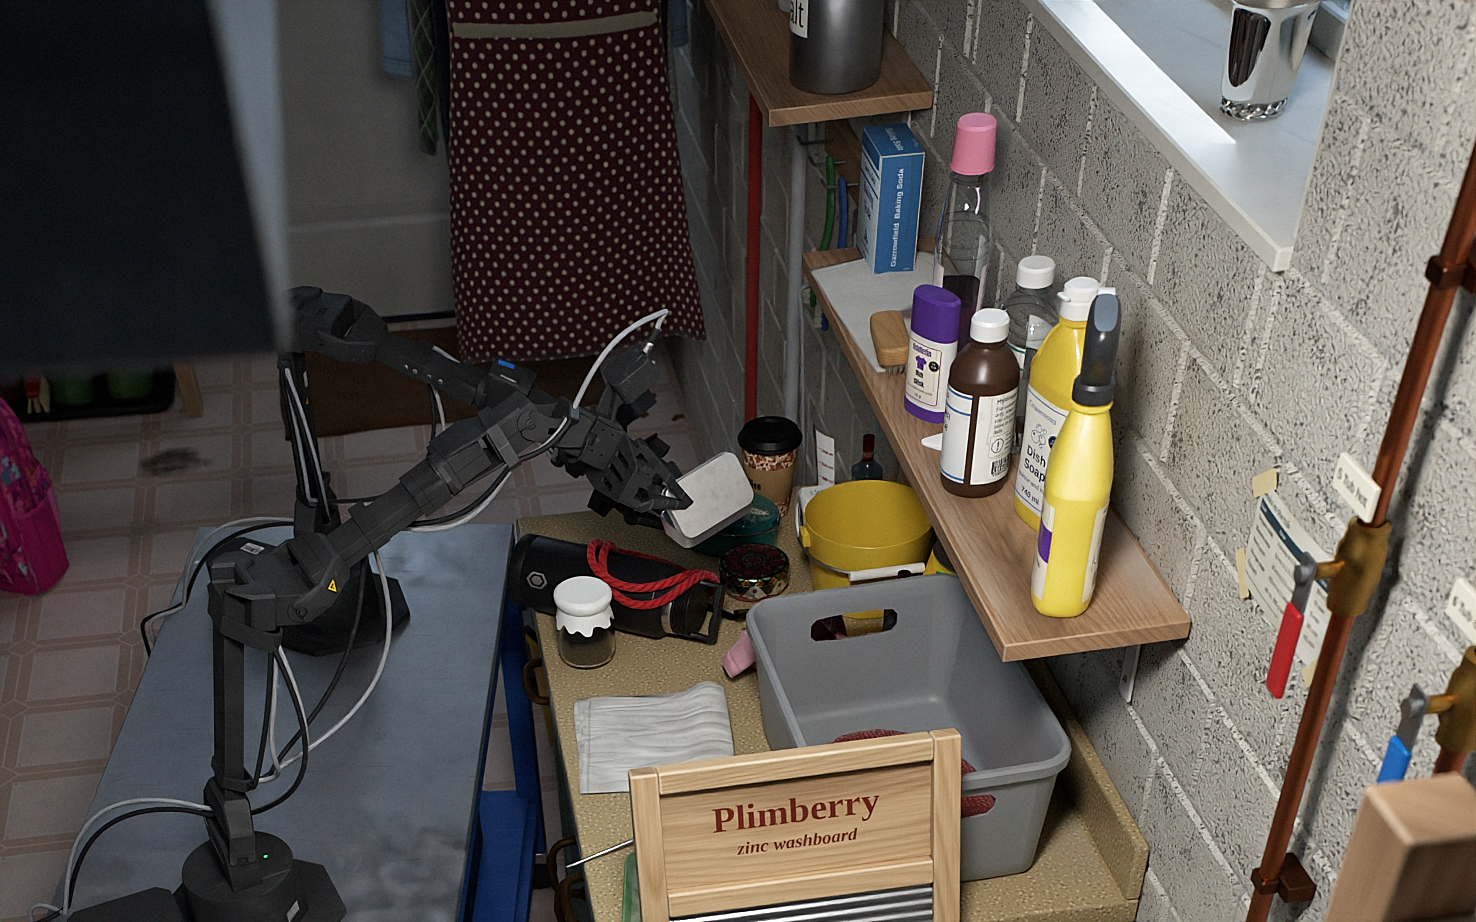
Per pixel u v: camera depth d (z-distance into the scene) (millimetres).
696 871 1674
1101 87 1675
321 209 4693
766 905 1697
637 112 3445
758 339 3466
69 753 3527
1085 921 1820
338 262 4781
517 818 2983
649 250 3627
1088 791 1873
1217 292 1496
